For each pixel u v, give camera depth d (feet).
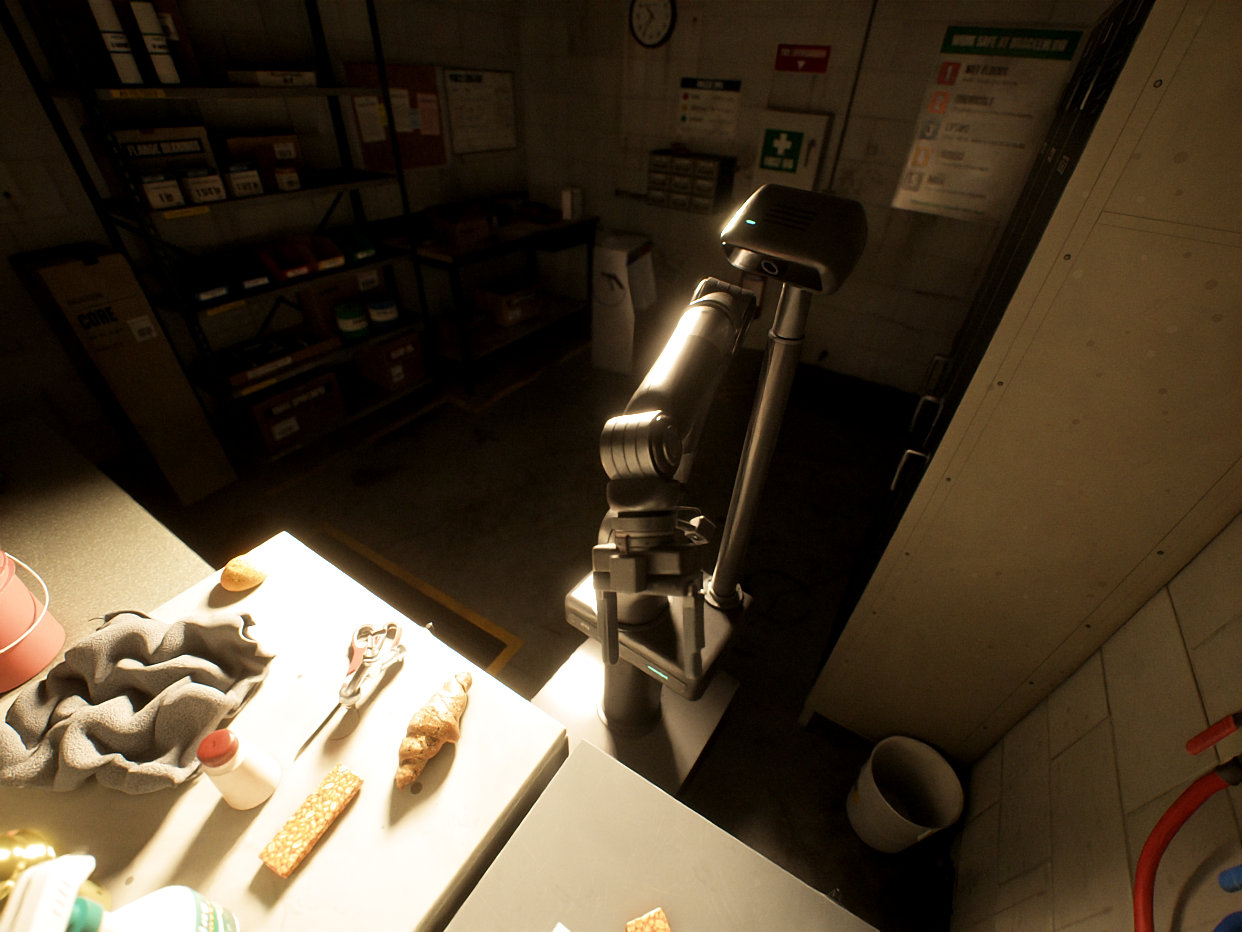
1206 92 1.990
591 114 11.171
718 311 2.271
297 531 7.618
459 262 9.411
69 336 6.303
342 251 8.535
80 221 6.471
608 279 10.828
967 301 9.252
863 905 4.364
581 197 11.886
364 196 9.584
